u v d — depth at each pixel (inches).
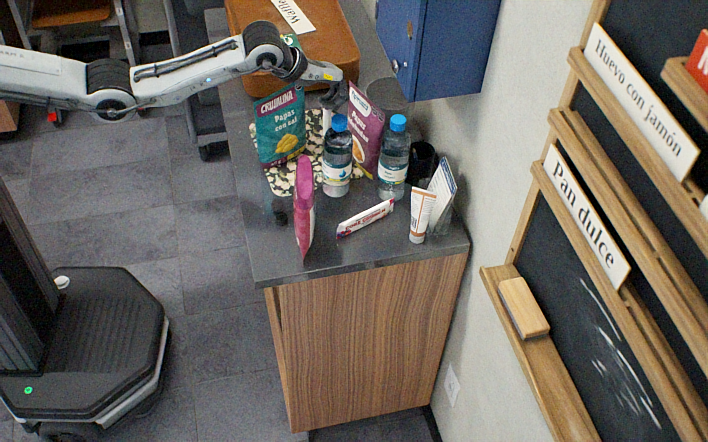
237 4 74.43
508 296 45.77
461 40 47.42
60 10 105.90
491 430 61.93
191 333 90.58
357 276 57.20
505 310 46.34
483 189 54.24
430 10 44.94
